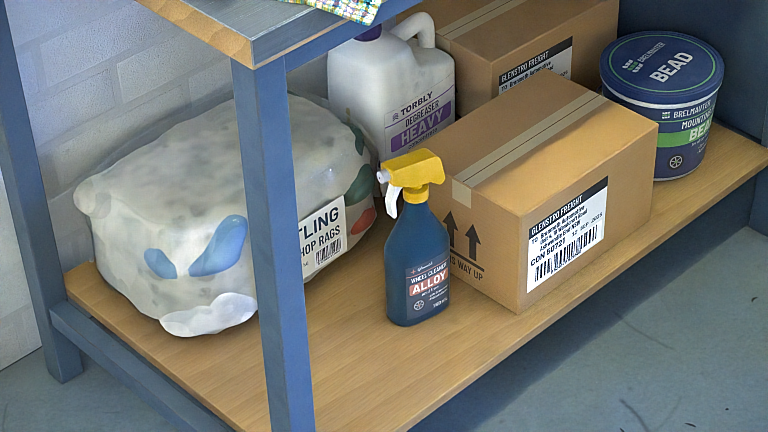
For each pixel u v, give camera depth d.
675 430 2.227
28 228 2.149
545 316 2.171
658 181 2.408
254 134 1.561
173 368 2.111
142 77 2.307
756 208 2.549
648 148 2.231
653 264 2.517
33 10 2.110
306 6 1.484
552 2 2.495
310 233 2.150
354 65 2.262
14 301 2.324
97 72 2.242
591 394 2.289
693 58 2.370
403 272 2.097
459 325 2.162
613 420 2.246
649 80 2.327
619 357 2.349
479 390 2.303
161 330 2.172
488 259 2.162
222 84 2.436
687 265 2.513
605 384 2.305
